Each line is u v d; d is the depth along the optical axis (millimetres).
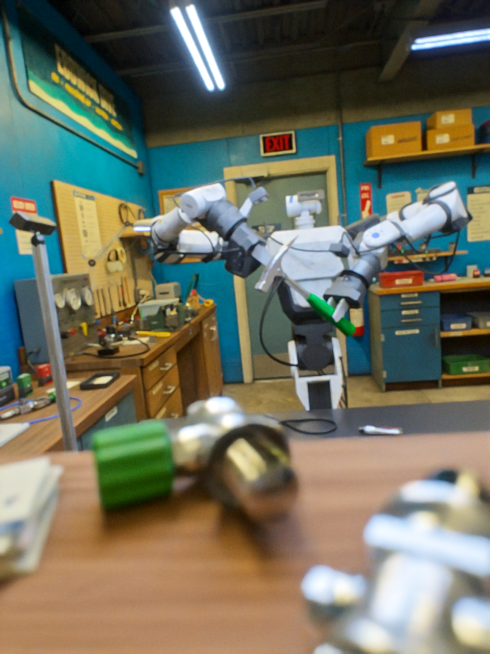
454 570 115
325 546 178
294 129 4273
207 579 166
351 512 199
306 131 4266
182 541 190
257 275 4608
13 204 2178
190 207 1180
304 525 193
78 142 2940
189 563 176
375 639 93
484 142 4012
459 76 4065
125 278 3427
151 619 150
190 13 2364
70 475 261
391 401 3776
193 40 2738
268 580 163
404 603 103
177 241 1380
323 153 4284
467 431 1205
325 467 242
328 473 236
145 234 3433
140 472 208
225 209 1170
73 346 2283
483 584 112
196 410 255
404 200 4281
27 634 148
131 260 3687
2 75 2171
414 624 99
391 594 107
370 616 102
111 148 3509
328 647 99
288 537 186
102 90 3409
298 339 1600
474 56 4028
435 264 4352
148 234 3503
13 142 2219
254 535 189
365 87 4154
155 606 155
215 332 4045
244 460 189
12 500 207
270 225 4510
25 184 2296
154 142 4415
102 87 3414
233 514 206
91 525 208
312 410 1470
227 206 1175
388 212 4313
